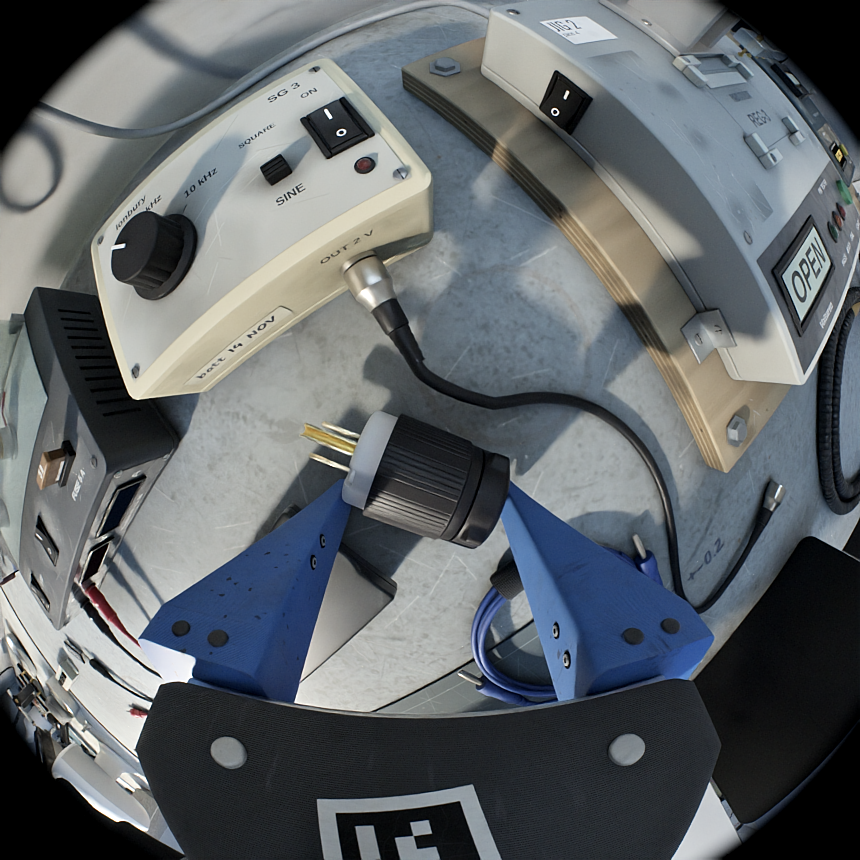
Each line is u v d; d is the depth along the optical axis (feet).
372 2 0.368
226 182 0.281
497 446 0.497
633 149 0.285
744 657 0.484
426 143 0.430
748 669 0.451
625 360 0.478
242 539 0.521
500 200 0.445
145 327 0.304
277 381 0.484
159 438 0.436
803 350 0.268
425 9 0.362
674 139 0.237
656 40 0.196
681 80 0.215
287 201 0.288
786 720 0.254
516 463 0.500
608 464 0.500
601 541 0.519
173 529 0.521
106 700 0.655
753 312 0.297
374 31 0.377
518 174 0.414
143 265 0.239
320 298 0.423
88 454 0.314
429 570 0.525
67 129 0.180
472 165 0.436
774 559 0.536
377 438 0.384
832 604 0.334
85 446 0.312
